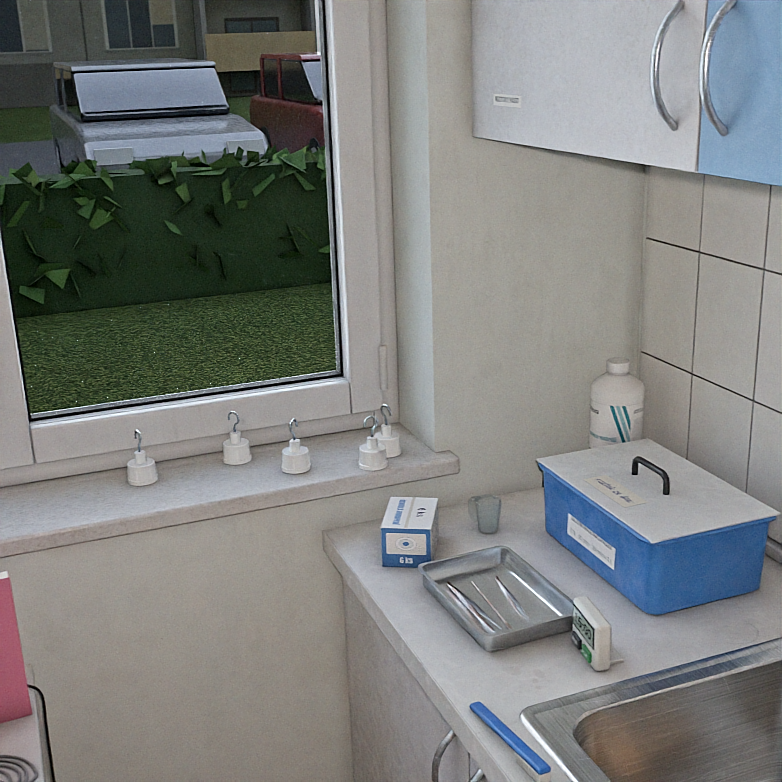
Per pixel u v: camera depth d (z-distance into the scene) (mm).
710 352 1653
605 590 1498
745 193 1524
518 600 1477
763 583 1502
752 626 1395
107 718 1694
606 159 1731
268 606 1742
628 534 1434
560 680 1293
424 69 1585
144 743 1731
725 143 1063
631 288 1821
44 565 1582
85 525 1547
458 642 1381
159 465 1757
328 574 1766
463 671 1318
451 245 1674
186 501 1614
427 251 1677
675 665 1315
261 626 1748
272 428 1826
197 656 1720
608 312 1818
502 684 1289
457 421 1771
